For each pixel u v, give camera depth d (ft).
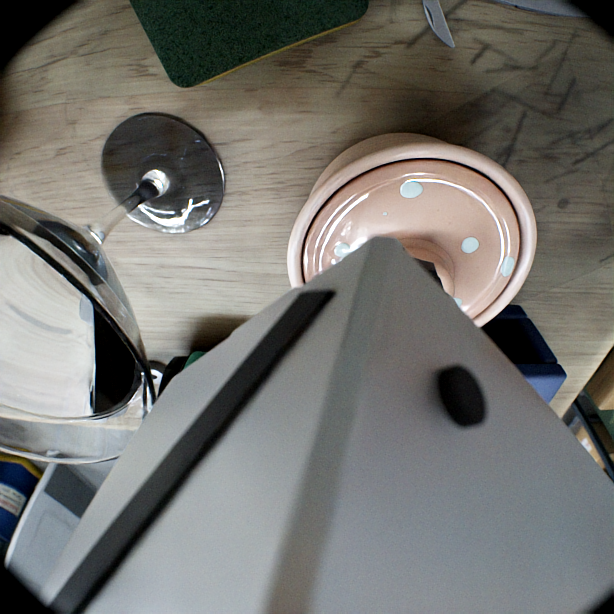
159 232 0.778
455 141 0.645
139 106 0.608
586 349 0.998
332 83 0.587
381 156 0.430
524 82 0.570
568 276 0.834
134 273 0.850
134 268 0.841
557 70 0.551
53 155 0.661
